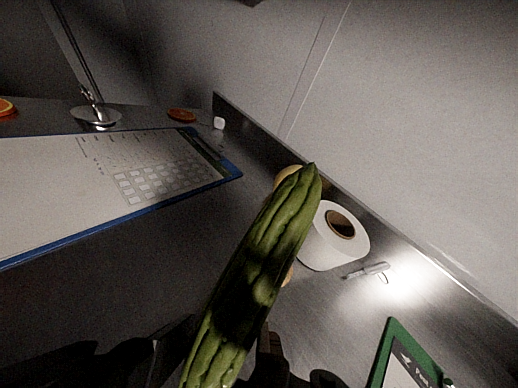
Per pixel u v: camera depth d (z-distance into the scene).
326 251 0.167
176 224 0.190
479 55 0.147
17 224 0.138
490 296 0.201
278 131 0.360
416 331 0.193
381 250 0.256
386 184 0.241
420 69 0.176
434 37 0.162
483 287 0.202
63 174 0.184
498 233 0.177
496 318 0.184
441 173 0.193
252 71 0.355
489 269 0.193
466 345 0.202
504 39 0.136
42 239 0.136
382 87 0.205
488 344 0.198
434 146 0.190
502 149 0.156
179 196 0.217
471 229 0.192
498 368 0.194
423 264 0.219
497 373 0.189
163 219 0.189
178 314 0.134
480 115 0.158
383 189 0.246
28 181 0.166
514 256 0.175
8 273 0.119
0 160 0.172
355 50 0.211
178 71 0.640
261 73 0.339
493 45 0.141
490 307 0.185
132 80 1.078
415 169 0.210
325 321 0.168
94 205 0.171
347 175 0.281
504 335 0.184
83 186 0.182
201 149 0.315
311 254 0.186
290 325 0.155
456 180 0.186
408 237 0.245
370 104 0.220
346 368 0.145
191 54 0.520
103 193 0.184
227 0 0.336
